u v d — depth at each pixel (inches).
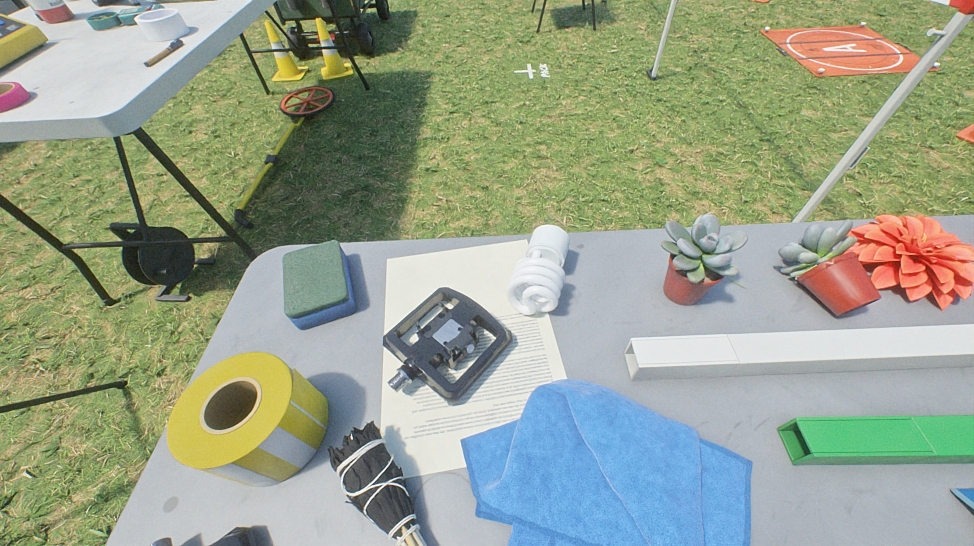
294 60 105.38
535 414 12.35
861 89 85.05
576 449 12.13
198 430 10.73
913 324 15.16
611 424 12.12
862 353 13.21
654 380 14.08
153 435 42.18
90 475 39.79
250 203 66.63
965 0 31.04
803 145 71.55
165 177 73.27
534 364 14.62
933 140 71.88
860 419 11.83
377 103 88.14
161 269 49.96
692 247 14.06
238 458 10.23
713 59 97.50
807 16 113.83
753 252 17.84
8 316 53.38
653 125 78.72
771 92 84.94
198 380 11.70
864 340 13.51
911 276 15.58
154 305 53.66
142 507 12.05
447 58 103.90
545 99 87.37
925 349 13.21
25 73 34.42
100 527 36.78
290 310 15.15
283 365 11.91
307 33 101.62
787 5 120.33
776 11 117.37
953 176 65.09
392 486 11.08
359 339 15.64
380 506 10.83
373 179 70.47
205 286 55.56
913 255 16.06
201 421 10.87
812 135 73.66
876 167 67.38
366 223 62.92
